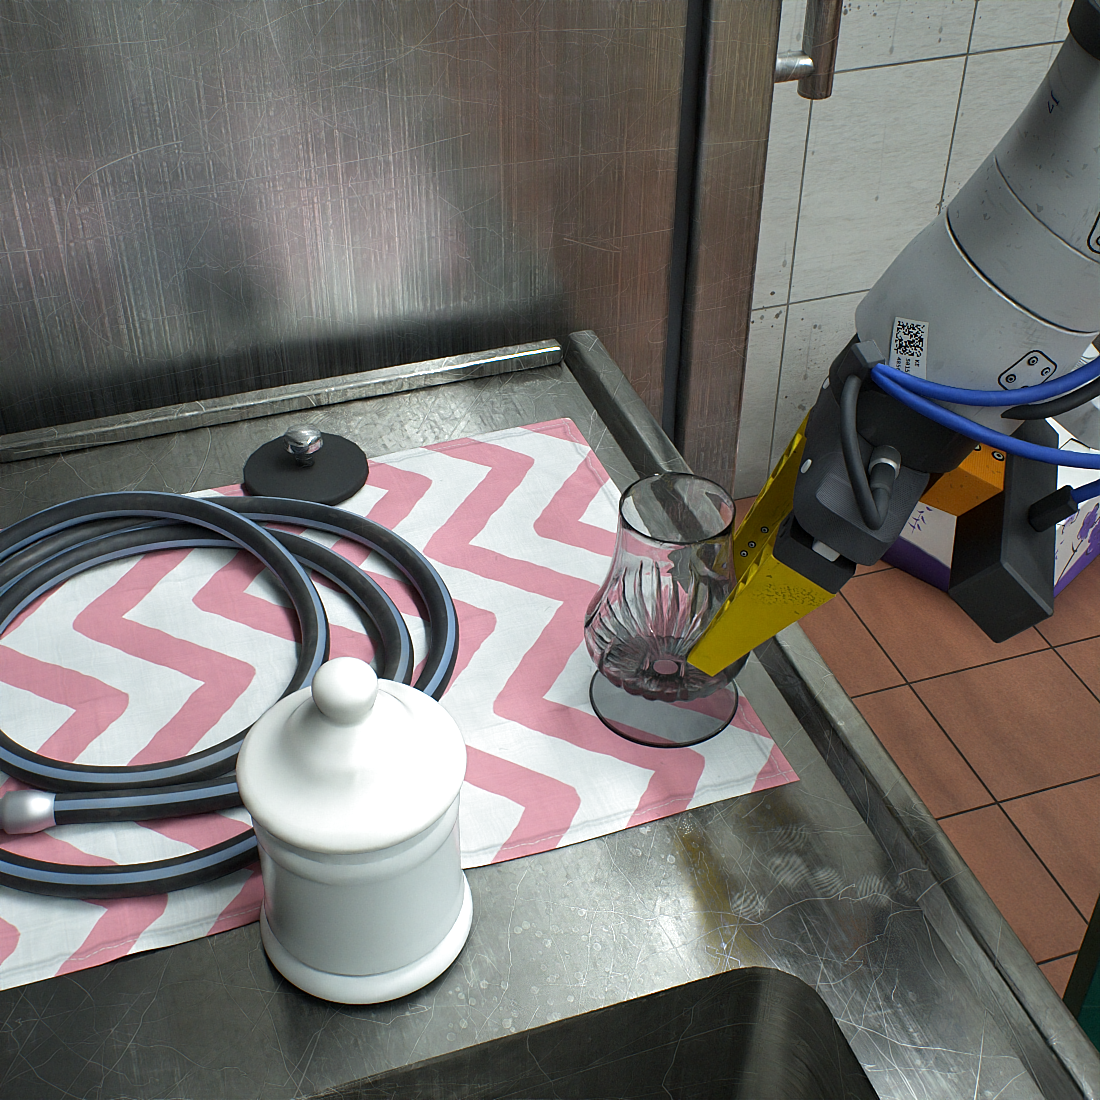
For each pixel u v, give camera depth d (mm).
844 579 592
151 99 813
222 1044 584
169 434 891
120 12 782
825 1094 620
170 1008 596
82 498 799
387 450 881
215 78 817
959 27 1832
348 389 912
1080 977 1215
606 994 602
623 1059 625
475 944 620
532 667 743
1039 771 1779
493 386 932
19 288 851
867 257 1992
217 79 818
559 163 913
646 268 977
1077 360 559
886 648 1938
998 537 575
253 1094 568
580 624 766
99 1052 581
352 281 915
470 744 703
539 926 627
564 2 855
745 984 620
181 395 923
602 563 803
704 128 936
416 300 937
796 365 2062
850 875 648
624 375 922
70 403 903
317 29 819
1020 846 1694
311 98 841
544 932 625
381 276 919
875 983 607
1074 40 499
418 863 559
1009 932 611
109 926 623
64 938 620
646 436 872
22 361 877
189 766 674
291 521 818
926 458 582
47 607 773
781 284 1973
